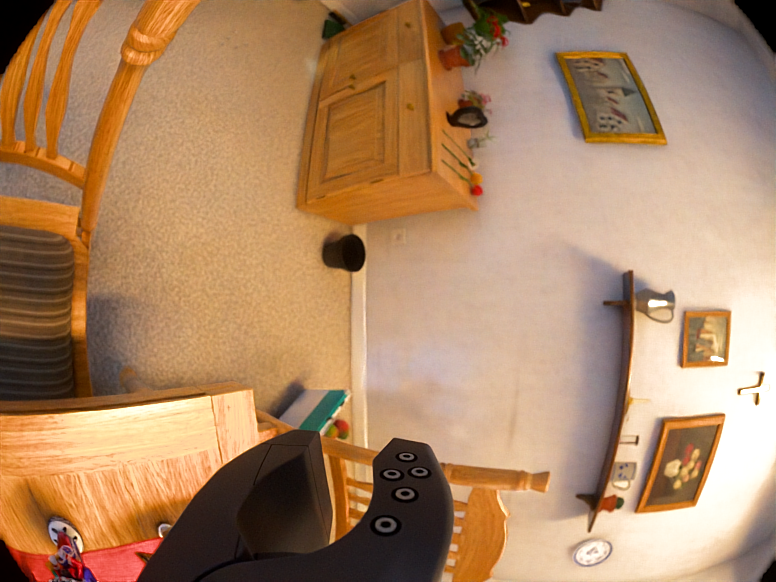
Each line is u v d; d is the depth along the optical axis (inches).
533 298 49.17
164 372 32.74
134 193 27.51
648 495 32.57
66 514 4.03
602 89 37.59
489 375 53.09
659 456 32.98
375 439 65.96
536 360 48.65
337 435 57.34
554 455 45.59
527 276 49.73
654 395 36.25
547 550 43.15
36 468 3.48
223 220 41.23
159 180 30.66
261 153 46.08
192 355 36.99
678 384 33.60
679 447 30.95
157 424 9.97
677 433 31.71
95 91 16.57
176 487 10.07
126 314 28.00
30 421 3.97
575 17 37.25
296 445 4.25
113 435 7.83
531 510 46.56
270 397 49.23
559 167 45.66
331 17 55.52
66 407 6.30
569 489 43.11
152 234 30.97
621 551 33.70
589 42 37.30
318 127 51.08
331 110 49.86
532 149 48.12
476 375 54.39
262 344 48.40
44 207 8.96
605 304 41.60
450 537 2.42
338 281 65.13
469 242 55.33
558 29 40.59
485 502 21.54
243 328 45.18
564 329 46.16
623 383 36.62
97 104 17.88
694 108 26.50
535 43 44.45
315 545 4.20
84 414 6.72
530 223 49.21
